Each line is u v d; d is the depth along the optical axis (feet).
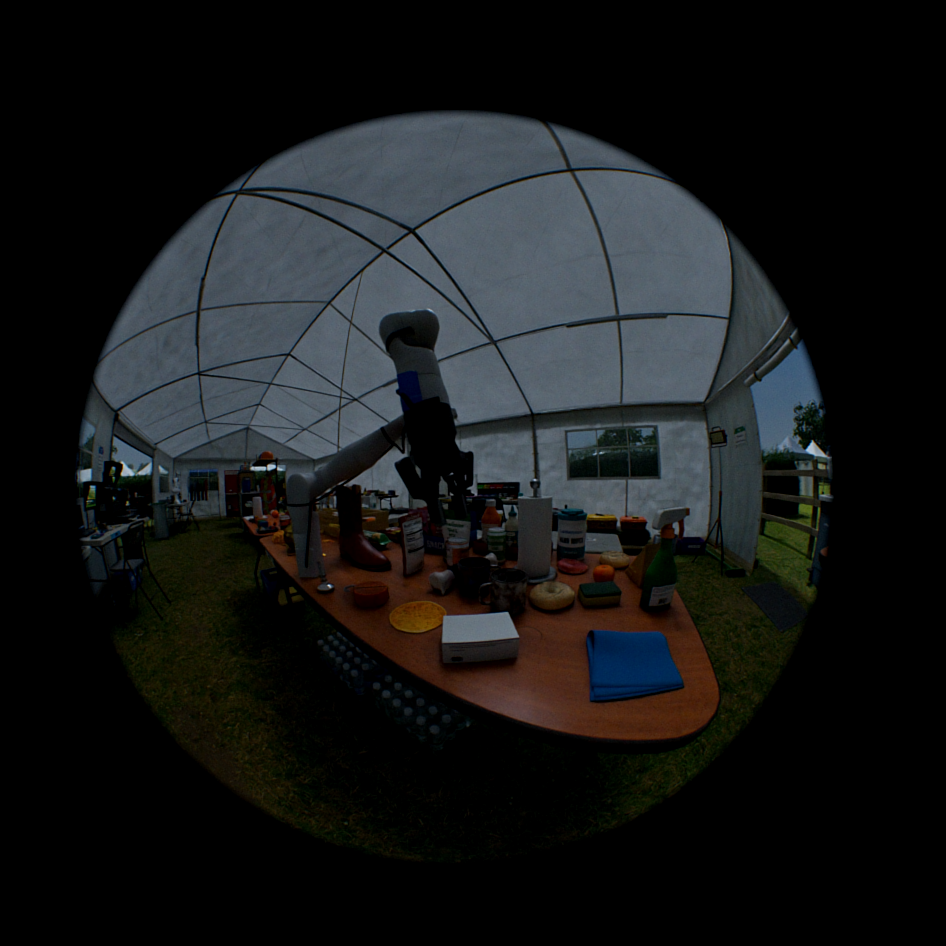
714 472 6.457
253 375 9.827
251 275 3.061
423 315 1.024
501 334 7.854
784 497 3.033
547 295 5.664
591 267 4.112
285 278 4.102
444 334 8.323
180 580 4.185
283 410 16.371
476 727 2.074
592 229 2.885
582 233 3.143
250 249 2.106
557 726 0.521
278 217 1.647
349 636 1.209
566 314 6.167
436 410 1.011
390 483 19.192
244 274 2.832
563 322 6.538
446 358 9.449
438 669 0.944
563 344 7.471
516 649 0.993
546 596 1.458
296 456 26.783
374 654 1.055
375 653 1.055
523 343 8.025
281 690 2.177
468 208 3.258
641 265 3.219
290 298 5.278
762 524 4.988
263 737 1.119
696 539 6.837
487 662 0.985
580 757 0.627
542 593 1.501
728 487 5.217
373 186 1.930
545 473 12.007
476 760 1.487
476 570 1.732
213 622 3.124
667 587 1.066
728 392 4.313
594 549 3.026
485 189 2.566
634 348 6.286
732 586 3.185
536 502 1.949
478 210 3.285
